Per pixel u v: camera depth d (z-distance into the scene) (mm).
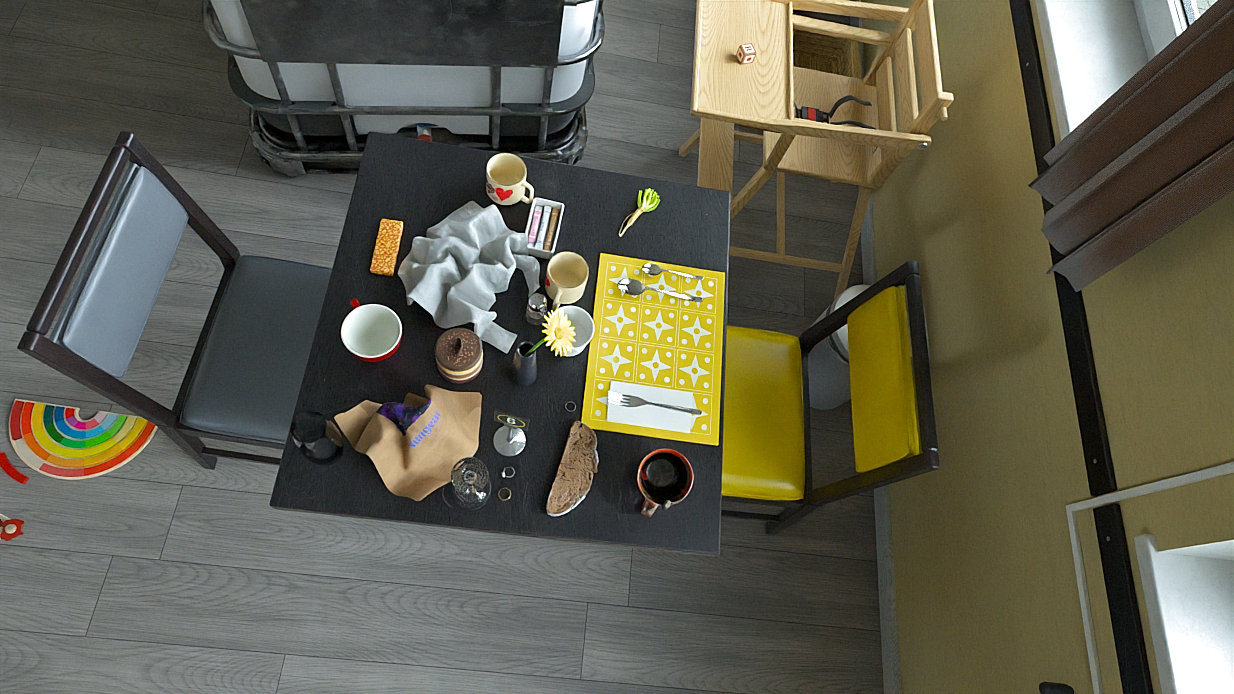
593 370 1489
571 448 1412
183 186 2309
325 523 2008
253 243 2276
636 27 2857
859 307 1729
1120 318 1445
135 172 1434
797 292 2524
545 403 1452
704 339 1555
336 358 1419
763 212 2626
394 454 1334
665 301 1574
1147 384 1361
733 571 2136
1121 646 1321
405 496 1318
